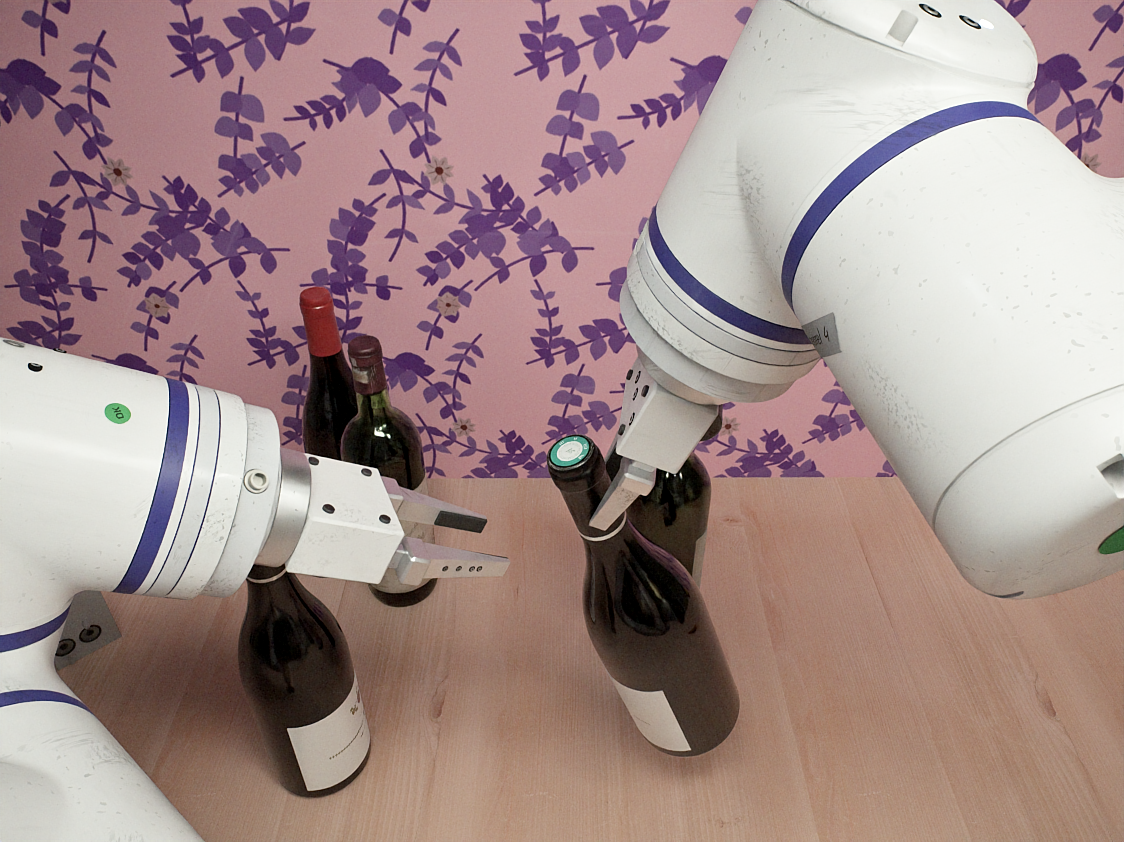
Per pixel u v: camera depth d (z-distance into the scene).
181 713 0.798
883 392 0.264
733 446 1.030
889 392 0.262
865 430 1.016
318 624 0.649
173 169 0.830
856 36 0.278
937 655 0.846
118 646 0.860
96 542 0.356
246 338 0.942
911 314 0.253
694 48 0.765
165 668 0.838
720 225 0.337
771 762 0.756
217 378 0.973
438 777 0.747
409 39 0.760
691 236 0.349
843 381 0.290
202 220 0.861
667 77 0.779
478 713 0.797
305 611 0.639
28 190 0.843
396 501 0.492
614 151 0.819
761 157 0.309
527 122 0.803
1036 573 0.246
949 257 0.248
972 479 0.236
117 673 0.834
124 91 0.787
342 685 0.678
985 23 0.298
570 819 0.716
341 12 0.747
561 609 0.895
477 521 0.522
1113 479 0.218
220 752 0.767
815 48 0.287
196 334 0.939
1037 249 0.238
